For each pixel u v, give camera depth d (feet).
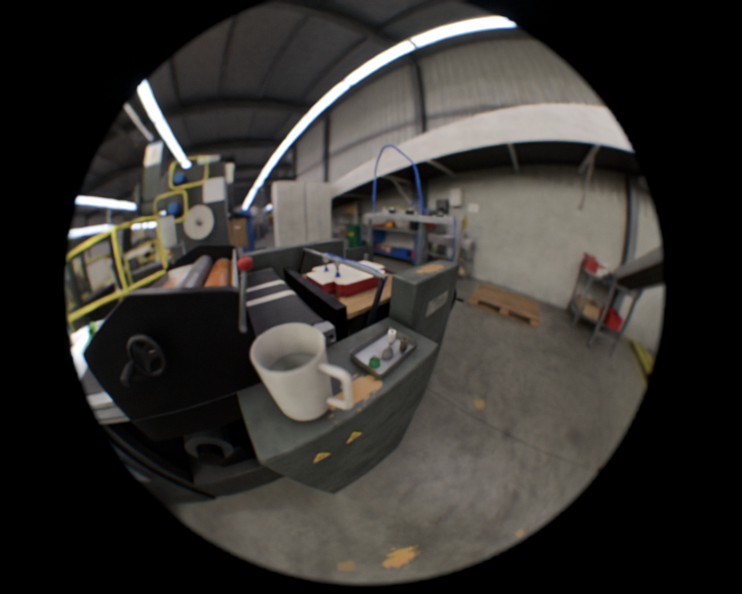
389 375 1.191
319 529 0.882
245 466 1.310
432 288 1.816
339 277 2.641
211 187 4.817
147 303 0.445
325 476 1.033
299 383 0.671
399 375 1.187
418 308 1.728
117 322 0.283
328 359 1.340
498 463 1.677
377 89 12.038
